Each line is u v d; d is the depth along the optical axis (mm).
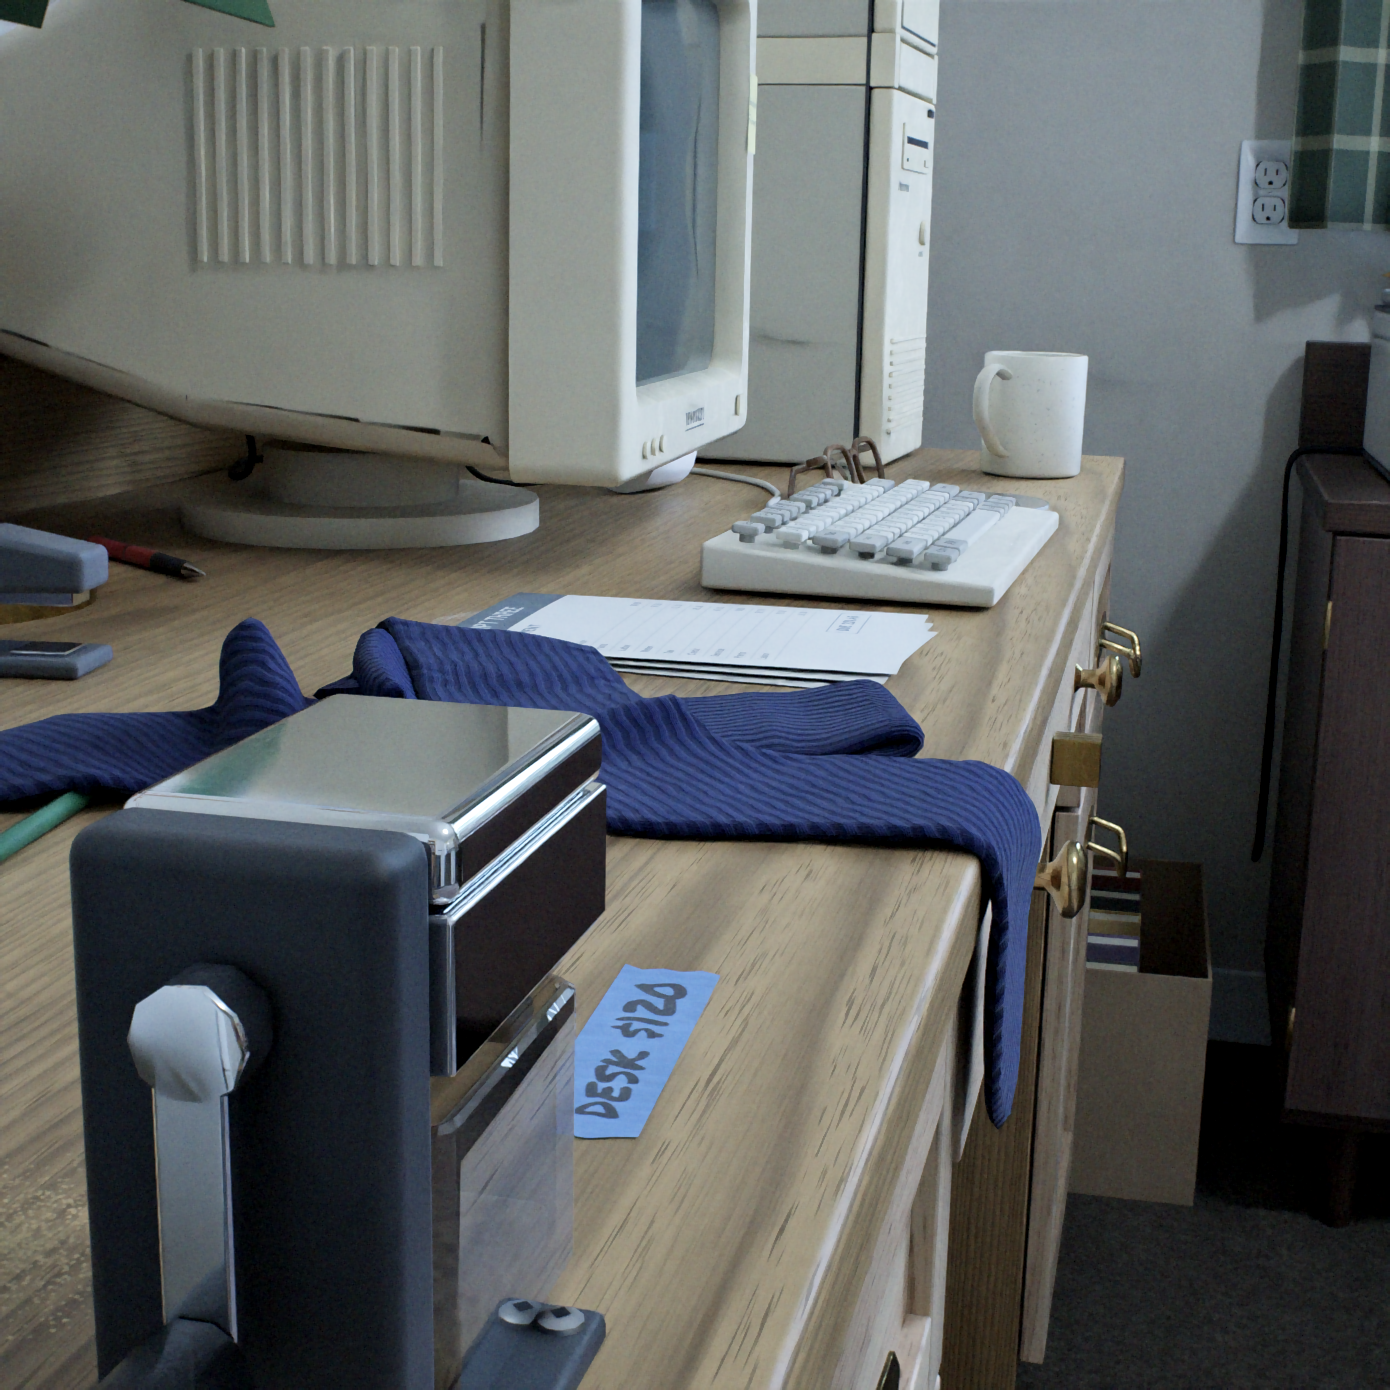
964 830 589
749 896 545
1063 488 1525
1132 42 2226
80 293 1080
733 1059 435
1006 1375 1522
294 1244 250
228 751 285
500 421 1052
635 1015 458
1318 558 1942
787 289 1592
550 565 1102
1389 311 1965
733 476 1524
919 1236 593
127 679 796
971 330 2332
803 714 727
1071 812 1447
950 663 861
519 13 987
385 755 285
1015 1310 1509
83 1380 305
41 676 791
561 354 1018
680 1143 393
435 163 1024
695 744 677
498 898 270
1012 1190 1490
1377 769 1800
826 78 1550
